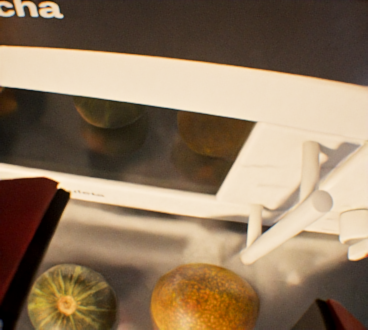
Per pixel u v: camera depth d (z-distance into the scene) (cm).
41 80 22.0
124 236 42.7
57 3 13.7
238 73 19.5
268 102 21.5
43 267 41.0
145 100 22.8
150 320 40.3
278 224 27.1
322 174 28.9
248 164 28.9
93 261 41.6
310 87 19.7
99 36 15.4
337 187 30.8
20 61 20.4
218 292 34.4
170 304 34.3
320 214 21.7
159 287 36.0
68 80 21.7
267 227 44.1
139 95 22.4
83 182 37.0
